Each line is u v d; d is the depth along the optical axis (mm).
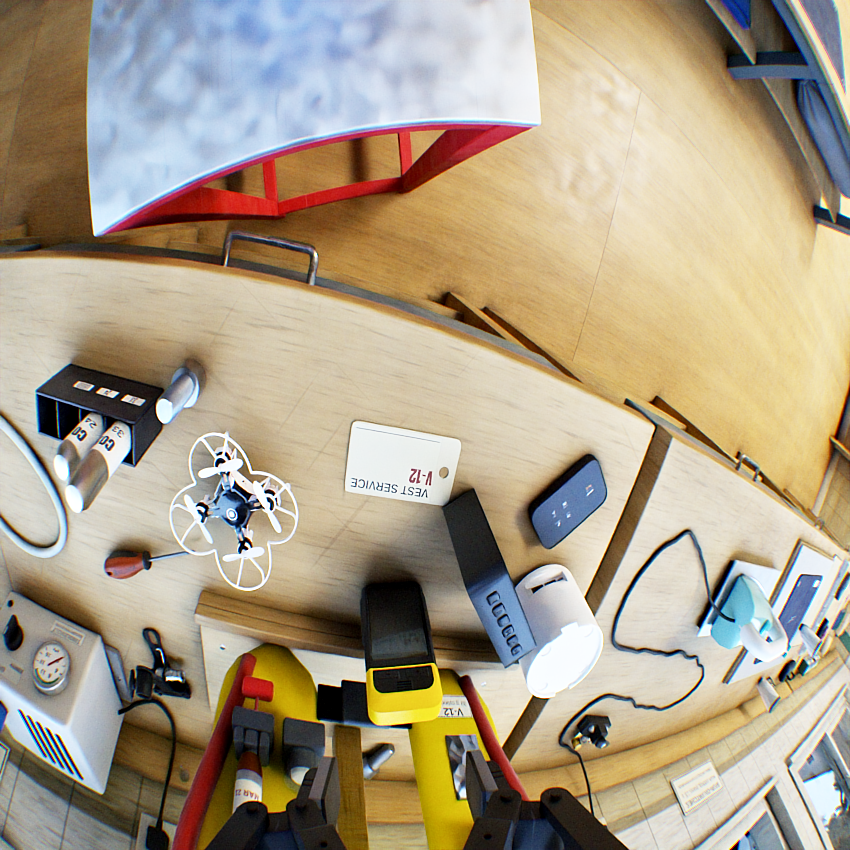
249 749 300
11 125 469
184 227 880
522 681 570
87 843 305
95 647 378
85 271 244
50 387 230
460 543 360
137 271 263
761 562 633
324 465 375
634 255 1203
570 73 913
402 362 350
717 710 934
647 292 1268
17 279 212
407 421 373
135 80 171
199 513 331
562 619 405
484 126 279
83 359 276
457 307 1058
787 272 1301
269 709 366
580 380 692
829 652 1619
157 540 371
